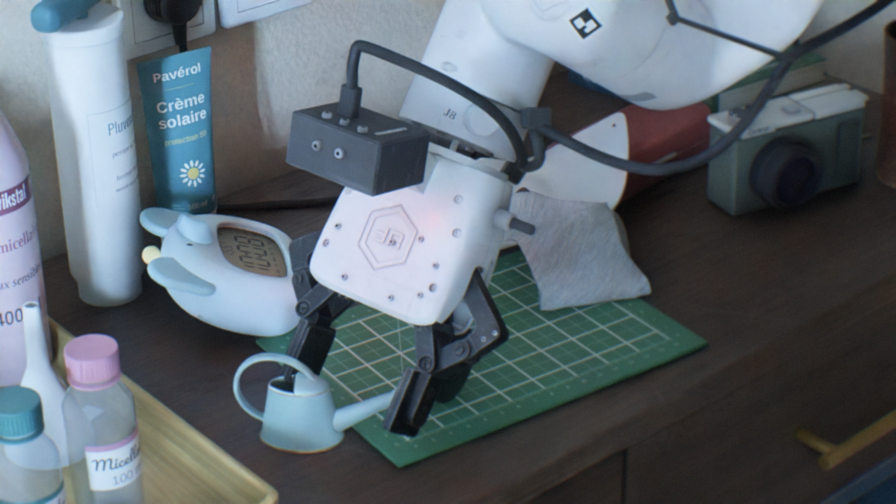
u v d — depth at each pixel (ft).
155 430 3.771
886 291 4.179
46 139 4.526
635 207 4.592
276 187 4.824
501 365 3.939
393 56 3.454
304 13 4.881
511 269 4.320
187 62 4.408
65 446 3.675
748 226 4.458
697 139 4.744
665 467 3.926
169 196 4.466
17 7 4.373
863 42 5.519
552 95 5.251
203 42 4.718
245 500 3.528
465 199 3.584
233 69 4.798
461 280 3.573
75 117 4.108
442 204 3.603
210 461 3.613
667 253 4.364
